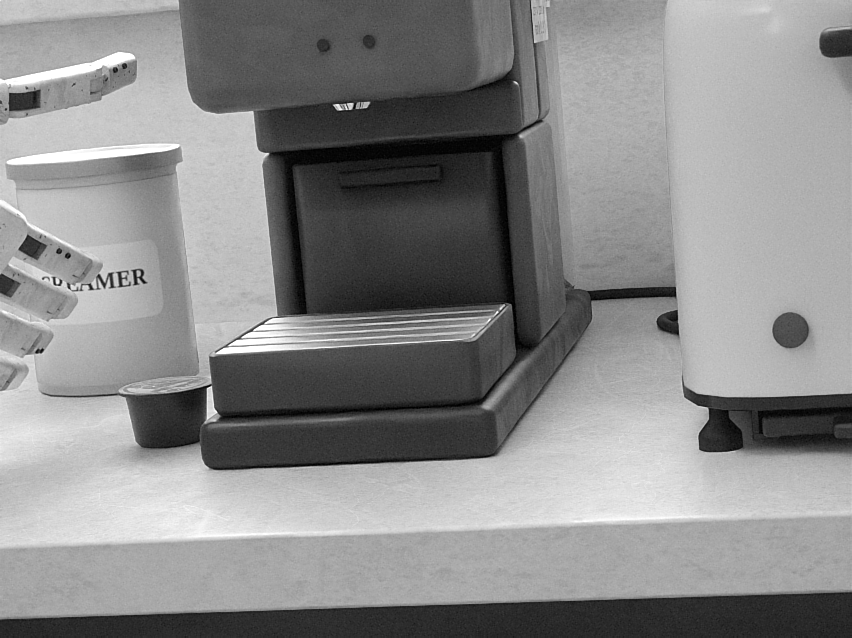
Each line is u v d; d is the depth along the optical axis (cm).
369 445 90.4
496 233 102.3
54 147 137.5
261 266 136.1
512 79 101.3
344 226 103.6
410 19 90.2
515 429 95.2
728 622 82.3
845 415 84.8
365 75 90.9
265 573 80.5
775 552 76.6
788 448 86.5
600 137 130.5
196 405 98.2
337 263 103.9
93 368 113.3
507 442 92.6
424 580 79.3
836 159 82.5
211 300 137.1
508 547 78.5
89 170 111.4
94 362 113.2
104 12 132.3
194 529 82.0
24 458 98.8
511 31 99.4
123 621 87.2
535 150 104.5
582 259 132.0
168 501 87.2
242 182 135.4
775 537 76.5
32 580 82.4
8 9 133.4
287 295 104.7
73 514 86.4
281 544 80.2
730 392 85.2
